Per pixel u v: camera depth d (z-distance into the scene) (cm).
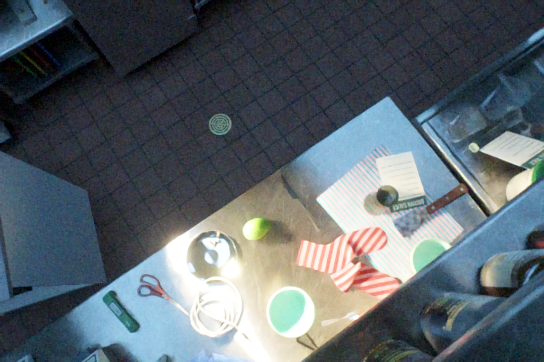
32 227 159.3
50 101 241.5
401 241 132.8
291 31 252.6
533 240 76.1
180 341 125.6
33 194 167.9
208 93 242.5
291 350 124.9
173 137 235.9
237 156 233.0
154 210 225.6
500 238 78.5
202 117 238.8
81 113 239.6
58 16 191.4
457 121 143.3
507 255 71.1
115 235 222.2
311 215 134.2
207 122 238.1
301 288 129.4
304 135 236.0
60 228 182.2
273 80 244.5
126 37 206.4
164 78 245.0
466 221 134.5
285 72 245.8
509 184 135.8
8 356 124.5
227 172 230.8
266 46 250.1
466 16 255.3
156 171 231.0
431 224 134.1
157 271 130.7
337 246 132.1
